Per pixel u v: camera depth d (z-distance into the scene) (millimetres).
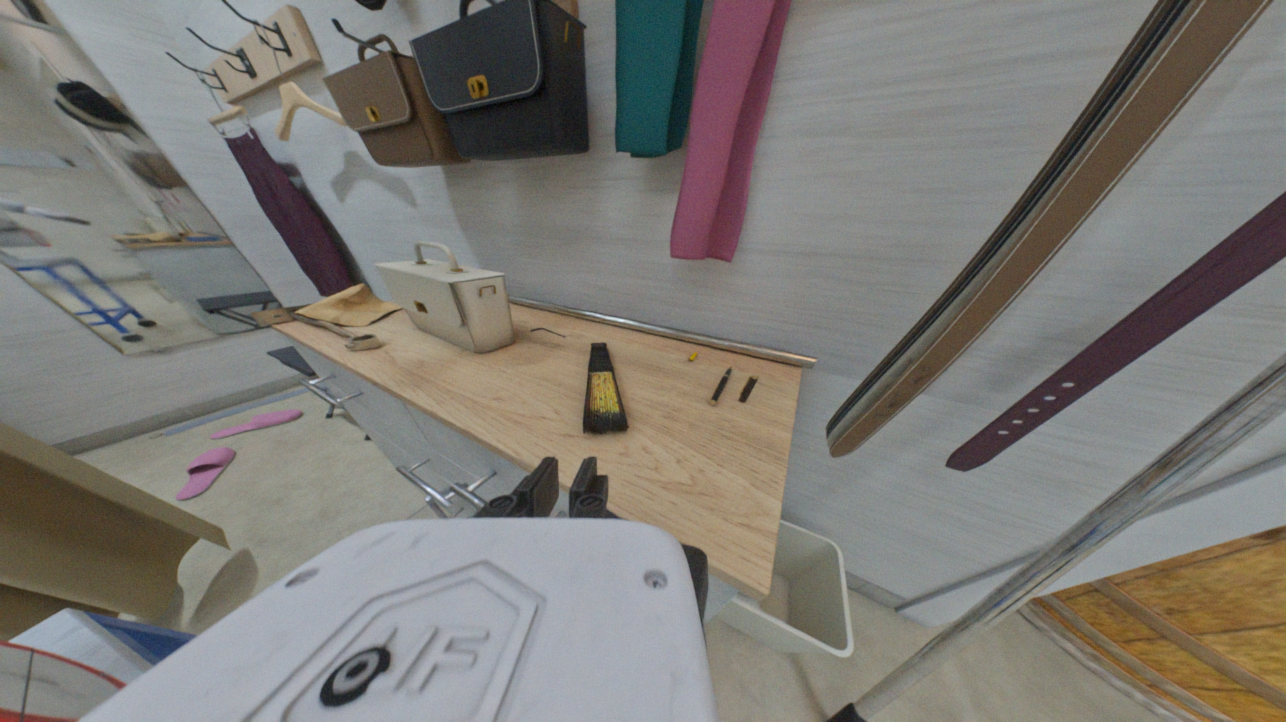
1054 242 232
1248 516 321
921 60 276
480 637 52
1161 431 327
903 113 297
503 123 403
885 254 362
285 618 57
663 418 330
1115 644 554
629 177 464
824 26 293
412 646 51
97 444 1066
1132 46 205
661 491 242
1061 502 411
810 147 344
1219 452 238
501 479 356
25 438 479
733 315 502
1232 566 429
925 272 353
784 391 390
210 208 1089
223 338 1226
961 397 403
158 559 620
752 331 501
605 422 293
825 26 292
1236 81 215
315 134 825
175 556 652
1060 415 362
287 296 1338
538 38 312
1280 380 219
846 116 317
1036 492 420
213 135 1041
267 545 782
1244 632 427
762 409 351
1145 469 266
